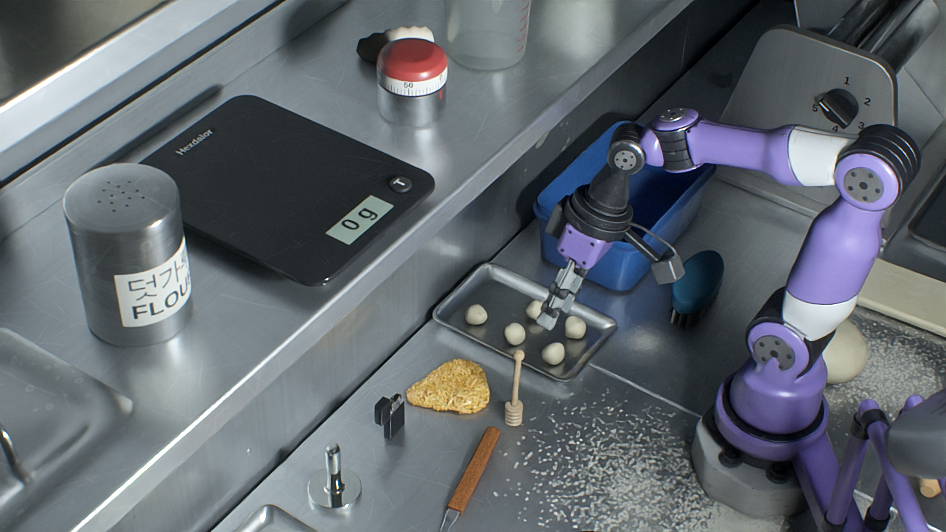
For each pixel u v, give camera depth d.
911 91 2.087
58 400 1.052
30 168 1.198
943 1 2.007
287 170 1.231
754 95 1.936
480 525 1.565
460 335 1.779
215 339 1.106
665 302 1.835
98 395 1.052
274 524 1.552
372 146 1.290
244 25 1.364
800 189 1.980
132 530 1.433
